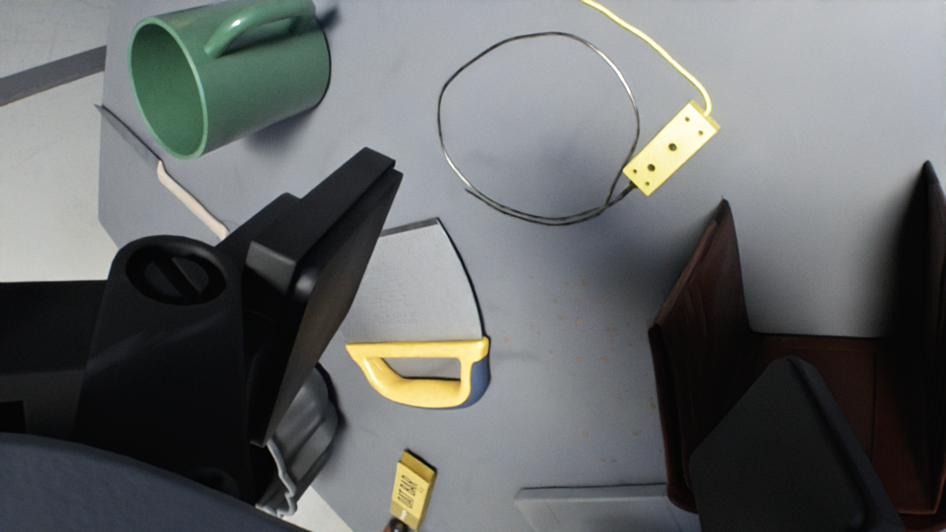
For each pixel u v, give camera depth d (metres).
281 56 0.293
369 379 0.437
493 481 0.448
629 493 0.350
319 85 0.328
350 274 0.080
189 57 0.251
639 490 0.347
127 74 0.477
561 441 0.377
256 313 0.057
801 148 0.208
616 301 0.297
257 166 0.422
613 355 0.316
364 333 0.430
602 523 0.373
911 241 0.197
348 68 0.322
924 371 0.189
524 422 0.389
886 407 0.185
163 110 0.312
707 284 0.200
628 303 0.293
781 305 0.244
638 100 0.238
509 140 0.286
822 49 0.186
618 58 0.234
